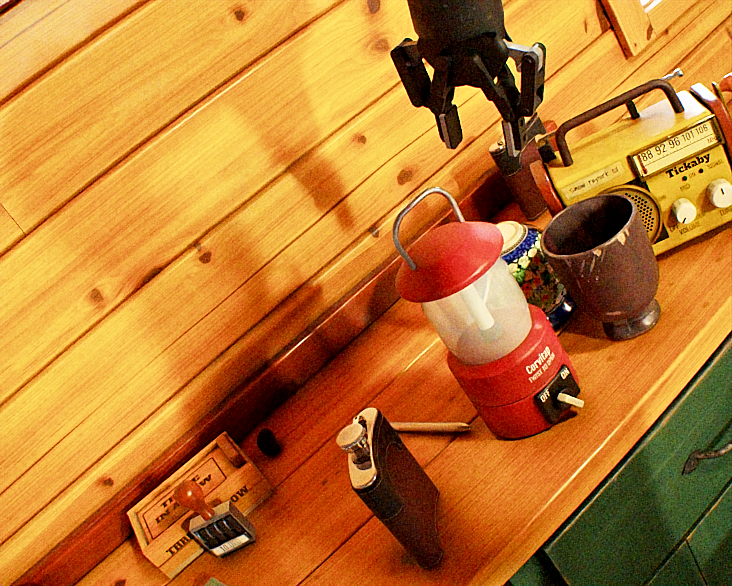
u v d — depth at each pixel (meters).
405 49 0.670
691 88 0.751
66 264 0.846
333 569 0.692
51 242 0.834
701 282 0.732
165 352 0.918
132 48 0.838
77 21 0.803
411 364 0.900
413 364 0.894
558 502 0.627
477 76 0.634
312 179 0.968
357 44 0.963
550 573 0.684
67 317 0.856
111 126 0.843
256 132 0.923
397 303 1.029
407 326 0.969
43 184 0.819
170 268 0.906
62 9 0.793
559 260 0.679
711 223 0.762
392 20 0.980
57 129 0.816
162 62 0.856
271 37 0.910
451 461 0.728
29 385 0.850
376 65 0.980
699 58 1.258
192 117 0.884
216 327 0.942
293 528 0.770
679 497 0.723
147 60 0.848
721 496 0.761
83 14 0.805
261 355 0.976
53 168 0.821
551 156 0.795
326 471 0.819
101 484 0.905
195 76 0.877
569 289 0.707
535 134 0.986
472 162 1.073
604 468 0.647
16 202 0.809
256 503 0.830
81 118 0.826
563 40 1.113
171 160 0.882
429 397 0.828
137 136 0.859
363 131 0.988
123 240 0.872
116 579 0.856
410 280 0.644
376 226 1.024
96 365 0.881
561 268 0.685
